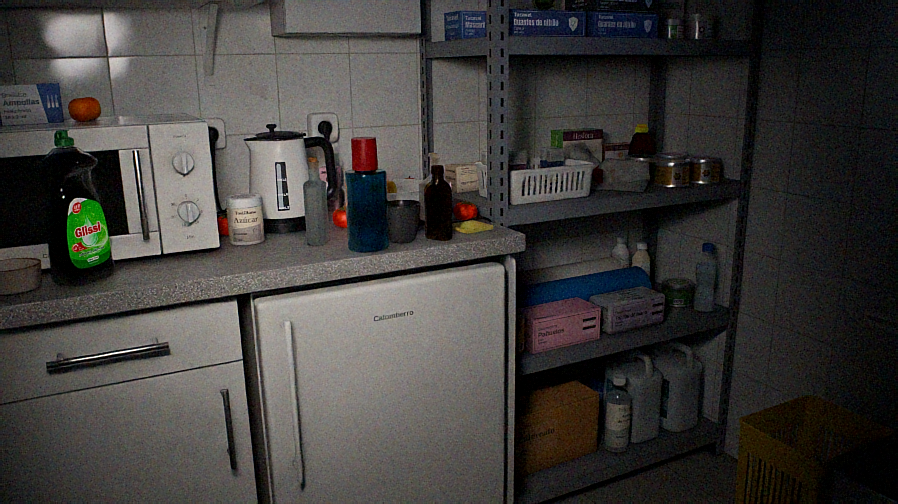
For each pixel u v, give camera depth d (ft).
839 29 5.934
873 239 5.914
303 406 4.627
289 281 4.395
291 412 4.597
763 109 6.743
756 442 5.794
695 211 7.709
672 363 7.501
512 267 5.302
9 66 5.113
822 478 5.313
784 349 6.881
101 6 5.220
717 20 7.090
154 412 4.318
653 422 7.389
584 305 6.591
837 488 5.148
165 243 4.531
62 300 3.821
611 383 7.530
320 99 6.249
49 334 3.947
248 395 5.145
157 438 4.362
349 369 4.721
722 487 7.103
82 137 4.175
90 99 4.702
